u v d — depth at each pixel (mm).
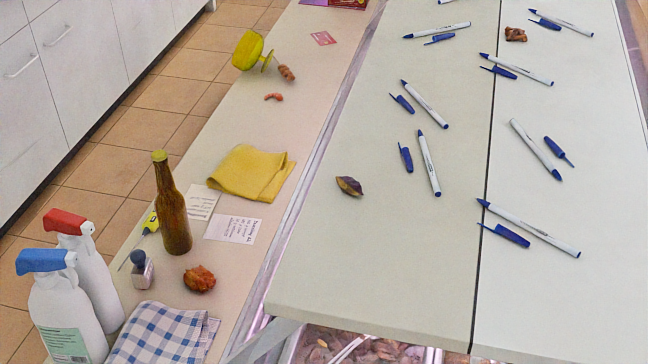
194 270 1160
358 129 909
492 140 886
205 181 1400
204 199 1352
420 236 742
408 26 1159
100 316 1048
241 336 1088
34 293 921
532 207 779
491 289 679
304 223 761
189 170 1431
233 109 1620
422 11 1208
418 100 957
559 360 611
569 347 620
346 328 663
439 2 1228
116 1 2851
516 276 693
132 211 2539
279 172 1413
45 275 903
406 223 759
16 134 2331
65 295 923
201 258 1222
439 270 701
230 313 1119
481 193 800
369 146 878
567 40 1116
